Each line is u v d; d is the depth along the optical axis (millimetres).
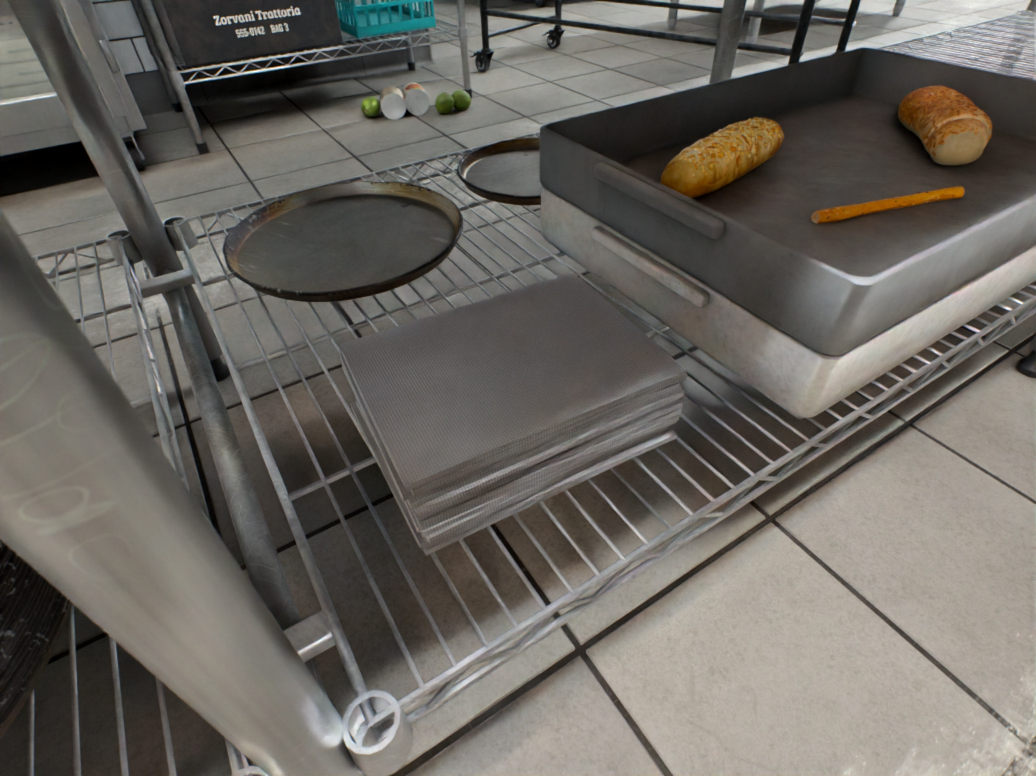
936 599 635
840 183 649
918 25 2779
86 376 137
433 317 475
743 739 538
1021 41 1436
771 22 2907
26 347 121
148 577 167
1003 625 612
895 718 548
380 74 2345
